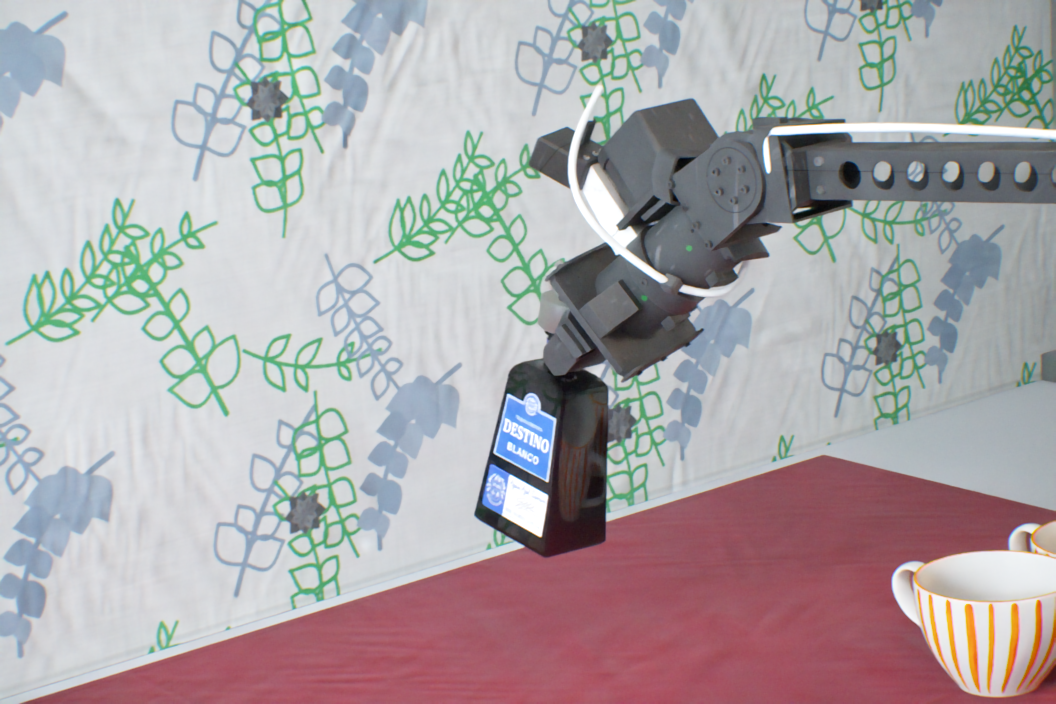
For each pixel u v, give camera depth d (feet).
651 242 6.094
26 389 6.721
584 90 7.682
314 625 7.155
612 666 6.697
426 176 7.384
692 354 8.068
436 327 7.473
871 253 8.473
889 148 5.631
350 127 7.209
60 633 6.873
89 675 6.914
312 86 7.119
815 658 6.649
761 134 5.755
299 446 7.246
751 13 8.031
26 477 6.754
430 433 7.509
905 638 6.740
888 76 8.415
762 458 8.303
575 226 7.728
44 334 6.732
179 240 6.933
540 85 7.582
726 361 8.157
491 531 7.688
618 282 6.108
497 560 7.577
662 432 8.037
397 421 7.434
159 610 7.045
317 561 7.332
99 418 6.859
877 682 6.463
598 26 7.682
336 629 7.112
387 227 7.327
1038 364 9.025
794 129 5.670
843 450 8.398
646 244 6.106
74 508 6.850
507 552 7.641
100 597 6.931
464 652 6.871
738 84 8.037
